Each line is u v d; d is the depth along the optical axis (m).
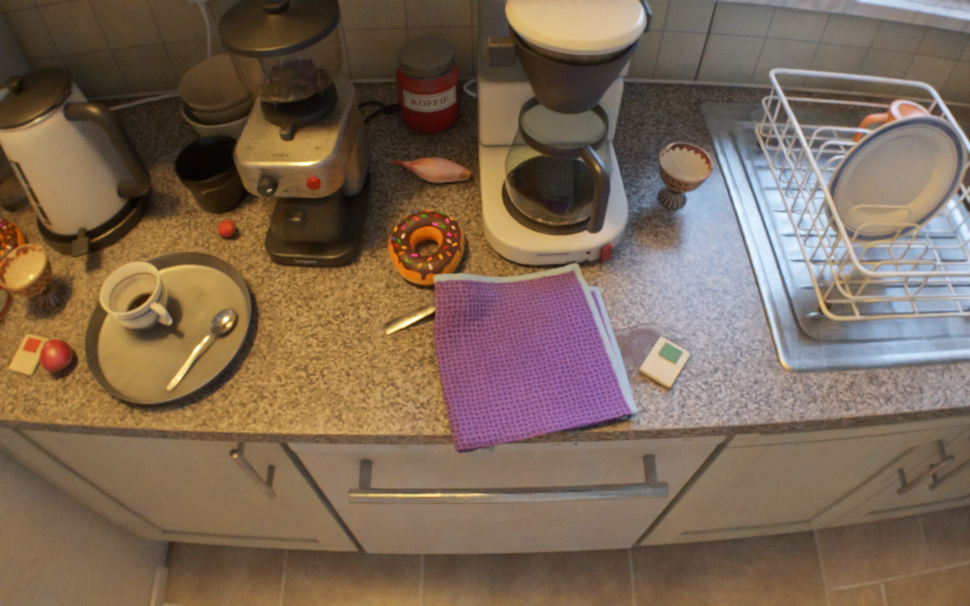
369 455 0.868
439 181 0.893
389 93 1.023
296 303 0.789
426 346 0.756
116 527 1.233
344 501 1.046
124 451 0.884
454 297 0.744
